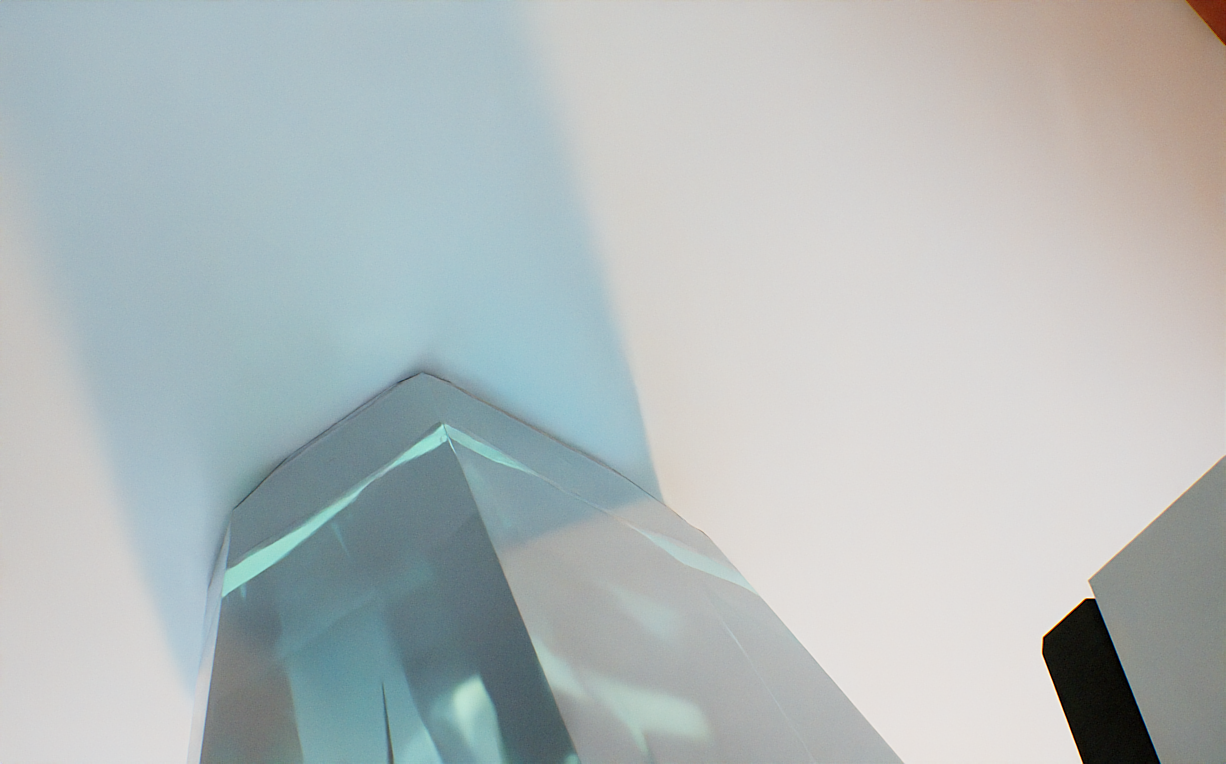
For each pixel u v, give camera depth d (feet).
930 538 0.512
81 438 0.492
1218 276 0.513
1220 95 0.509
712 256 0.501
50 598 0.494
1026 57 0.504
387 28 0.490
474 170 0.495
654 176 0.499
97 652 0.497
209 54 0.487
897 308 0.507
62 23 0.483
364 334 0.496
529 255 0.498
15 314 0.488
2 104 0.484
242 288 0.492
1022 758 0.519
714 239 0.501
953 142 0.504
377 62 0.491
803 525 0.509
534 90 0.494
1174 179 0.510
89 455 0.492
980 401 0.510
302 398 0.496
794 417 0.507
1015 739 0.518
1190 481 0.517
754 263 0.503
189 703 0.500
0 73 0.483
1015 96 0.505
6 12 0.482
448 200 0.495
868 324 0.506
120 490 0.494
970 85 0.503
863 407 0.508
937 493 0.511
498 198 0.496
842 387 0.507
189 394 0.493
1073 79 0.506
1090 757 0.193
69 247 0.488
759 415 0.506
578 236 0.498
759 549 0.509
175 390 0.493
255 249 0.492
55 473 0.492
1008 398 0.511
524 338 0.499
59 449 0.492
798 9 0.498
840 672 0.513
